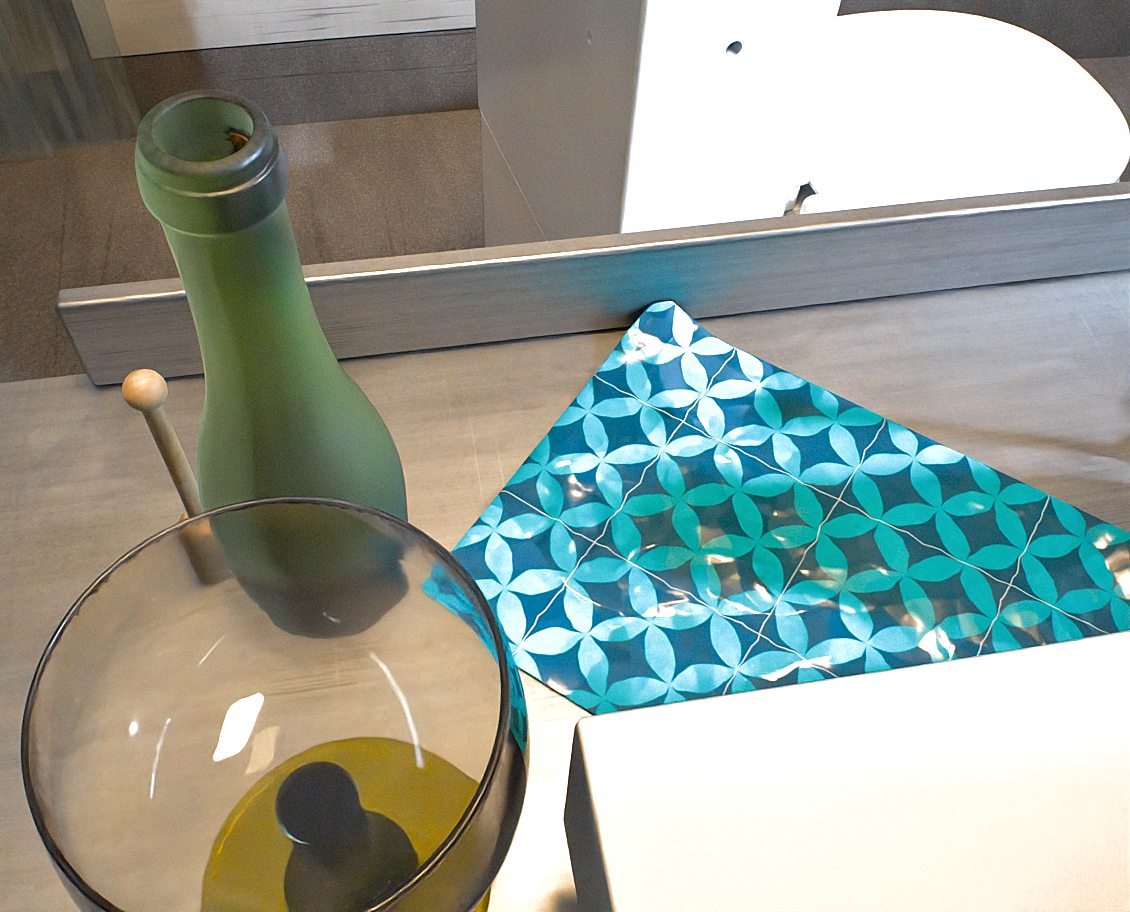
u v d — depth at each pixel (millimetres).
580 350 473
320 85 1743
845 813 234
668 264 450
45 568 405
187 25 1621
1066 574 414
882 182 1061
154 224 1654
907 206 457
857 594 407
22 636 389
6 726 370
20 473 428
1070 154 1106
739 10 721
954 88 1152
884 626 400
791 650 393
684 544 417
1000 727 245
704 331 476
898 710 247
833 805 234
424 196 1707
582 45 815
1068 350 480
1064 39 1920
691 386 461
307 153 1755
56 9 1961
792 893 224
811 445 445
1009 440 451
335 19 1655
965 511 429
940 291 498
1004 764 241
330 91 1755
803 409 455
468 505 426
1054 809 235
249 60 1686
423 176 1733
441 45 1722
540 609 399
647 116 765
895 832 231
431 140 1782
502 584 405
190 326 432
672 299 468
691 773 238
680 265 452
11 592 399
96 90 1831
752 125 809
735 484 433
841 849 229
